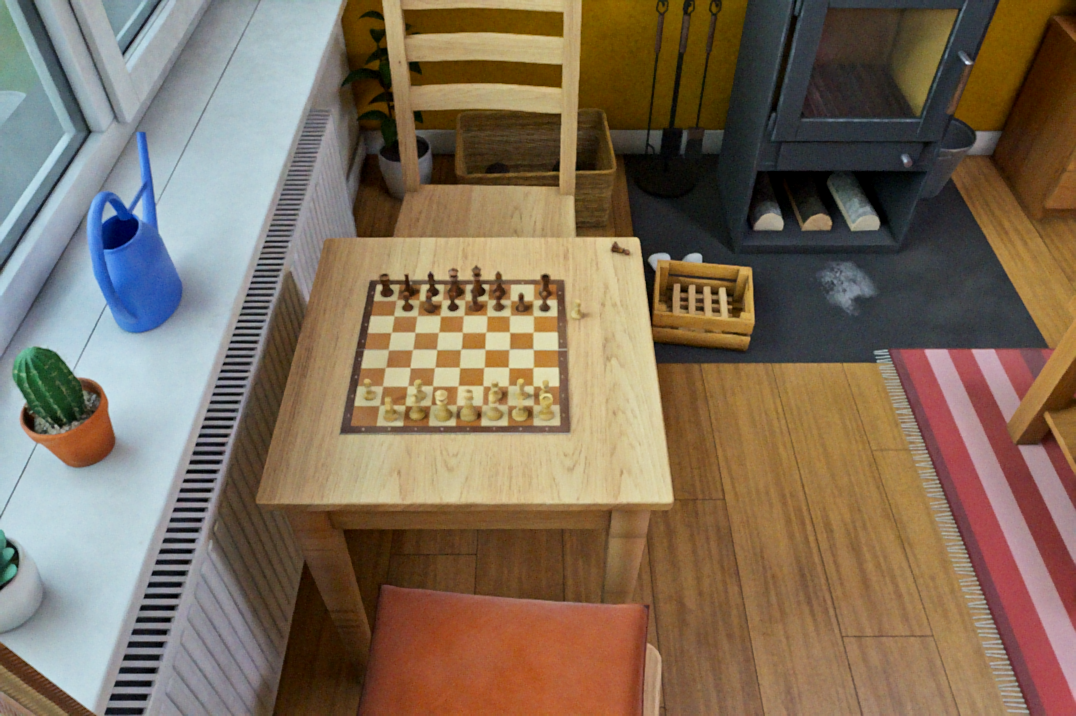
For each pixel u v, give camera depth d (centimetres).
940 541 188.0
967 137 266.3
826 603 177.8
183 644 109.9
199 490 124.0
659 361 224.9
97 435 94.8
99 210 101.5
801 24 200.0
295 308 161.8
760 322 235.2
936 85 211.7
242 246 124.6
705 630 173.7
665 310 221.0
